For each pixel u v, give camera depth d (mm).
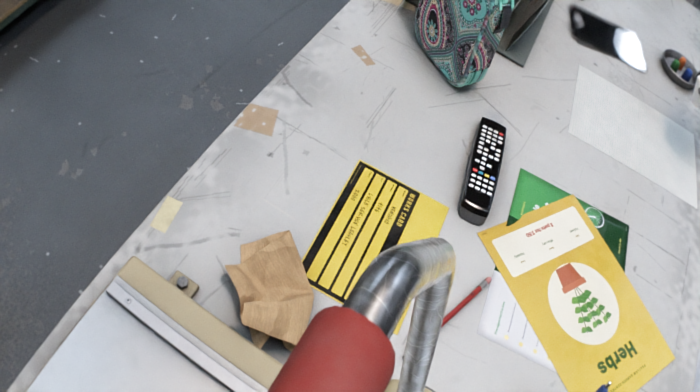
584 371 743
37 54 1948
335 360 156
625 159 1008
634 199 955
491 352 736
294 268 720
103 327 600
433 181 879
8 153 1682
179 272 702
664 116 1120
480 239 835
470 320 757
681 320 826
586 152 994
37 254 1519
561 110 1044
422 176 880
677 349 793
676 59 1213
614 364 758
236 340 633
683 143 1085
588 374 742
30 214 1584
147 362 591
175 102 1945
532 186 917
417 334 320
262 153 843
